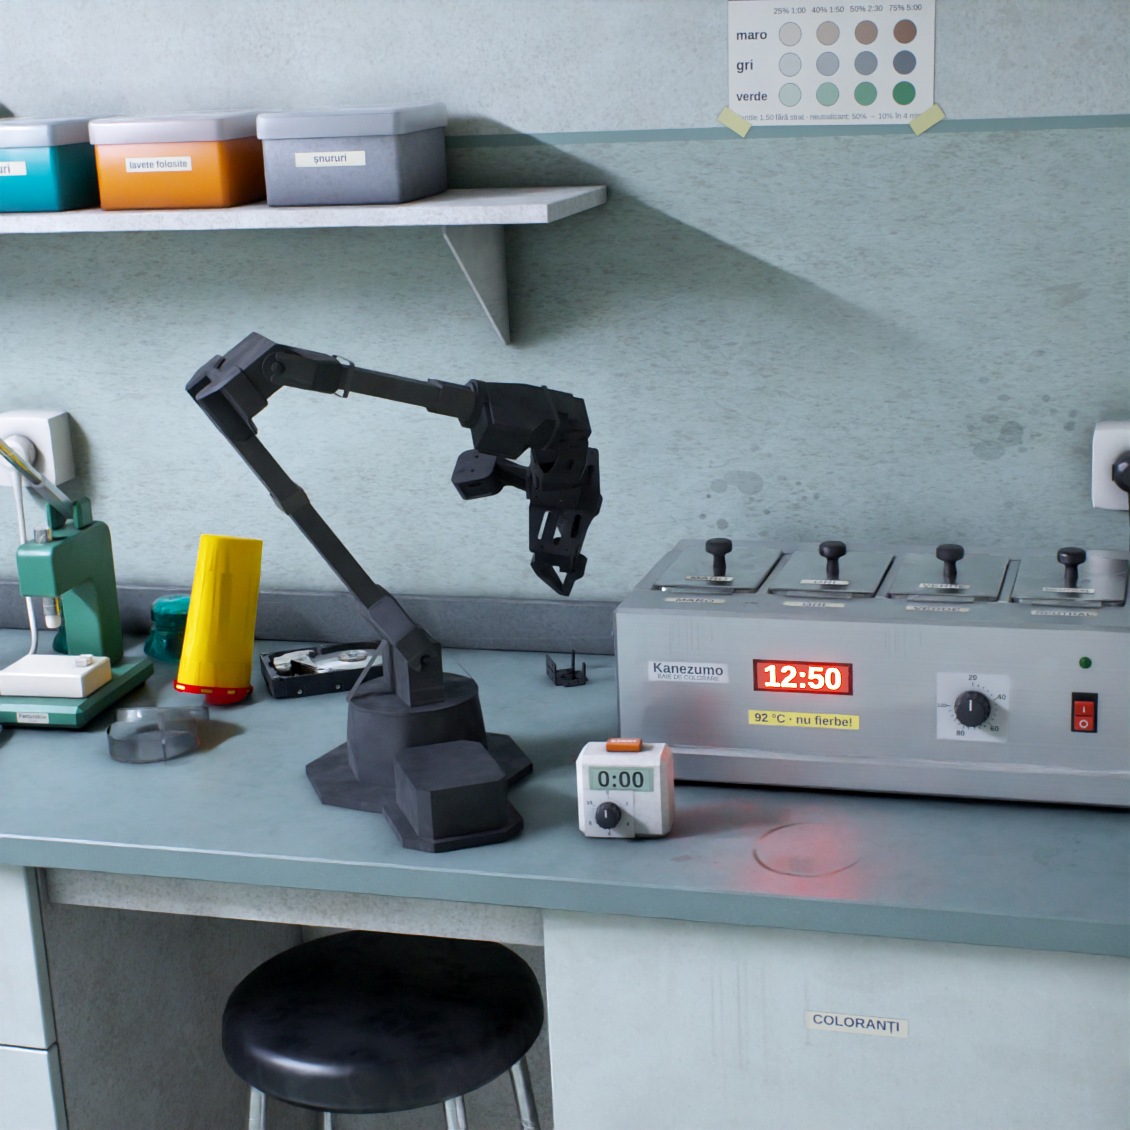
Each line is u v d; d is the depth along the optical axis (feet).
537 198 6.605
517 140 7.068
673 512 7.267
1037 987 5.275
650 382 7.164
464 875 5.593
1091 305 6.663
